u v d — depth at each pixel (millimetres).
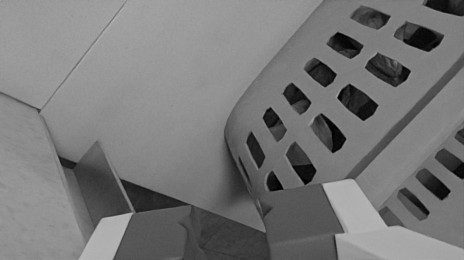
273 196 66
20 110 441
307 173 581
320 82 538
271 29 554
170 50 498
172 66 512
